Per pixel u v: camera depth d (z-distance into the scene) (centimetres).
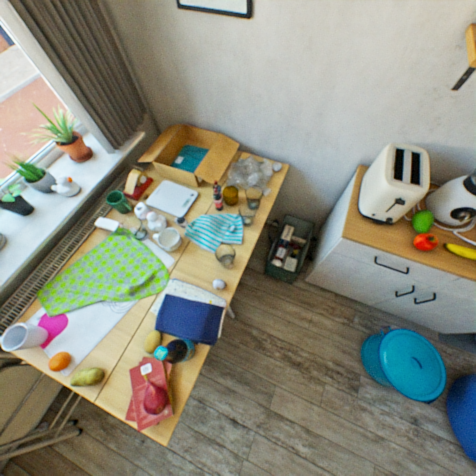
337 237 97.4
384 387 132.7
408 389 109.7
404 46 65.8
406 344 118.1
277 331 148.4
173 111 123.7
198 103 112.5
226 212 106.8
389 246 83.8
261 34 77.2
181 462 118.8
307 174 124.5
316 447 120.6
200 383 135.4
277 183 114.9
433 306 108.6
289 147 113.5
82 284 89.9
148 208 104.8
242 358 141.3
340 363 139.0
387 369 114.5
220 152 113.7
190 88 106.8
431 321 125.2
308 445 121.0
